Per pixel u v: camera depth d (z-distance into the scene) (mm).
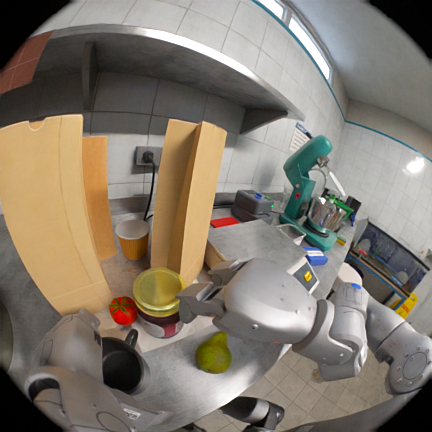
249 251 369
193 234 250
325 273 479
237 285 117
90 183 251
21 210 80
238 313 100
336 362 71
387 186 1165
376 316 118
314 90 797
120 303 215
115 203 490
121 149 427
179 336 228
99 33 72
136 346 185
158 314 159
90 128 327
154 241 256
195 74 317
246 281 123
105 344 138
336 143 1504
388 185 1151
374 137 1161
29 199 87
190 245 255
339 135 1468
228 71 274
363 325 109
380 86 605
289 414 377
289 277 139
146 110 404
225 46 379
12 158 53
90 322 96
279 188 1134
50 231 121
